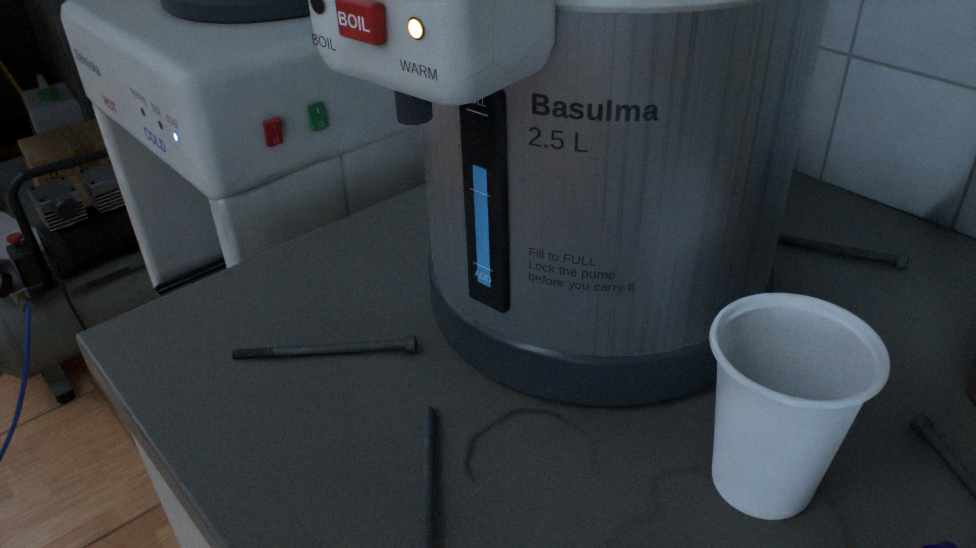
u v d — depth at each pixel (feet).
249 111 1.909
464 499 1.171
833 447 1.023
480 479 1.202
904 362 1.388
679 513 1.138
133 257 5.428
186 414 1.335
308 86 1.991
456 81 0.831
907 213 1.805
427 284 1.630
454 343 1.407
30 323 4.759
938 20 1.582
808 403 0.929
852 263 1.647
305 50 1.954
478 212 1.165
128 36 2.049
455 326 1.376
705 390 1.347
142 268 5.506
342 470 1.224
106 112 2.430
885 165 1.798
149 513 4.567
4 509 4.609
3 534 4.459
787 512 1.106
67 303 5.214
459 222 1.240
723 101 1.008
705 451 1.234
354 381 1.392
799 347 1.132
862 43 1.723
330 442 1.274
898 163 1.772
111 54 2.111
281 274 1.676
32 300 5.151
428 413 1.295
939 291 1.557
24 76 8.678
